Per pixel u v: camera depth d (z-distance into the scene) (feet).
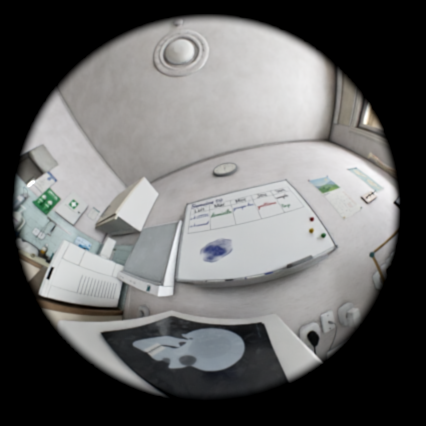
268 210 1.617
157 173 5.259
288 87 1.437
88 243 1.316
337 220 0.831
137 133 3.303
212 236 1.704
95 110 1.597
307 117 2.165
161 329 0.360
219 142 4.047
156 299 1.161
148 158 4.458
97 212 3.432
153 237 2.023
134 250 1.881
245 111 2.807
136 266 1.489
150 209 3.302
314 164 1.888
